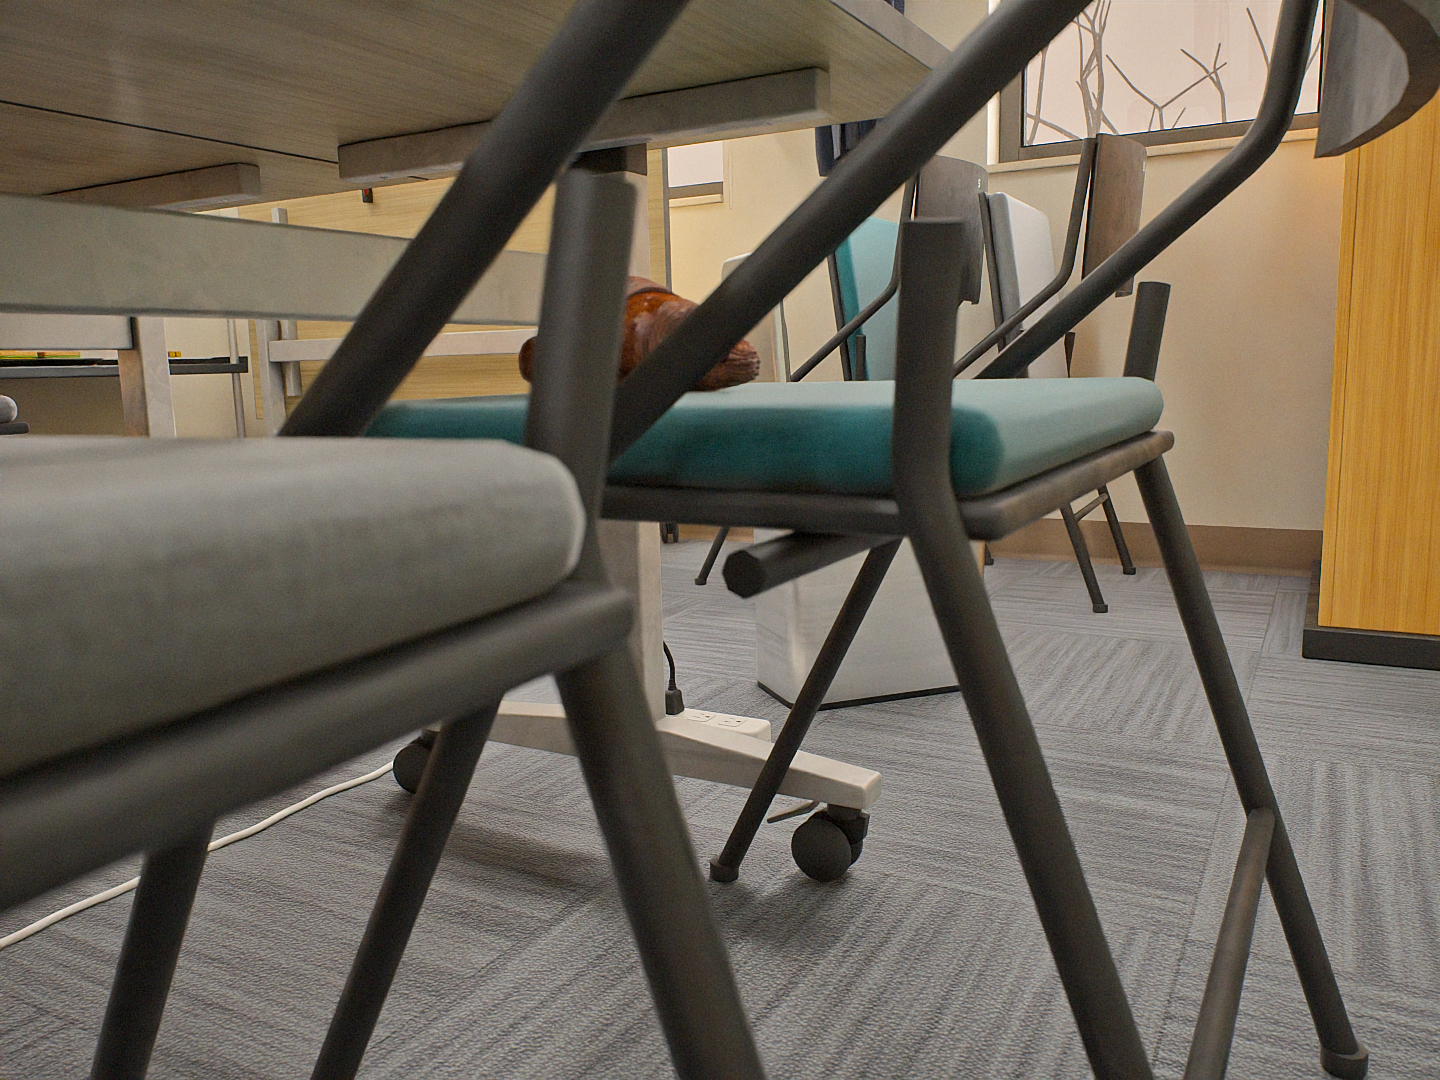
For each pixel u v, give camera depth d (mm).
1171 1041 782
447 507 216
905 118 358
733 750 1058
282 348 3203
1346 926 931
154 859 422
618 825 274
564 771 1335
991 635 394
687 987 272
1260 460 2373
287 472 197
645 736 278
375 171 1112
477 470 230
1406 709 1481
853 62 868
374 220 3055
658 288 648
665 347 408
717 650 1877
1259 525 2393
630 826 274
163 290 636
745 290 390
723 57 845
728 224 2903
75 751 158
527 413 280
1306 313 2291
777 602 1559
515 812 1215
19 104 936
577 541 258
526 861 1094
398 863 508
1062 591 2272
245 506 179
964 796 1227
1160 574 2419
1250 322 2344
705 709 1559
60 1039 819
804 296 2829
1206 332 2388
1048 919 398
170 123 1017
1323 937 915
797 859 1038
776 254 383
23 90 888
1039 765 395
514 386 2903
